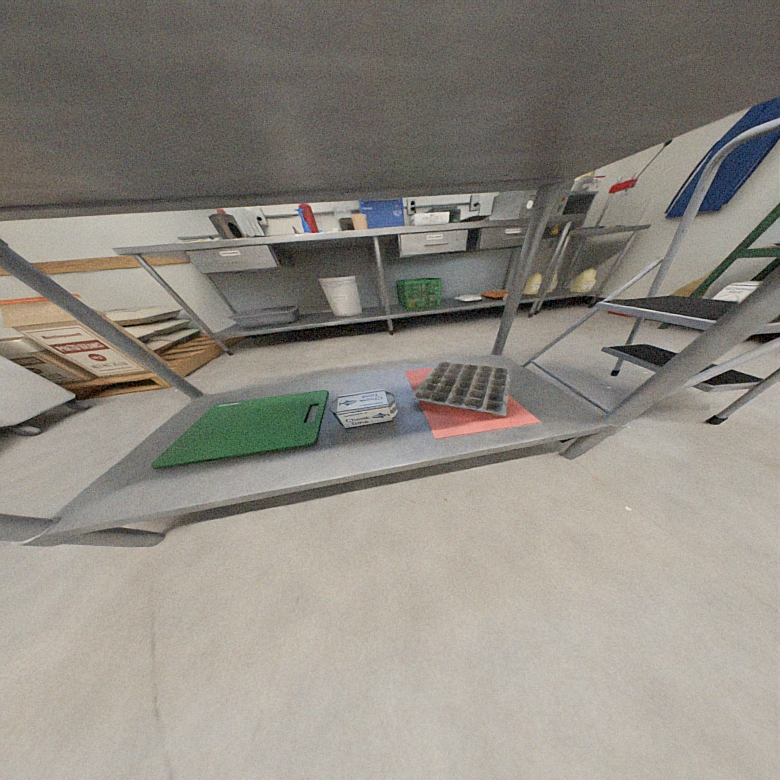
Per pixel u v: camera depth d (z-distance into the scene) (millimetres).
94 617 400
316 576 427
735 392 819
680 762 248
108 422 993
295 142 242
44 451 844
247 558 465
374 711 292
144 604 411
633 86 203
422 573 418
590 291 2048
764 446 604
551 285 2147
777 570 382
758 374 911
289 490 400
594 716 277
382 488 585
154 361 599
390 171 338
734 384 560
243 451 465
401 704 295
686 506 485
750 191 1244
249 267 1276
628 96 216
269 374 1331
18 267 403
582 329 1595
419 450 440
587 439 524
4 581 463
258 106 186
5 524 319
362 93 182
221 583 430
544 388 603
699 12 142
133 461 480
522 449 663
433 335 1762
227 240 1157
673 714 274
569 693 292
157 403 1117
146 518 376
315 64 153
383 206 1391
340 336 1964
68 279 1599
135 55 136
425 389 633
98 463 760
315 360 1478
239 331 1630
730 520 454
